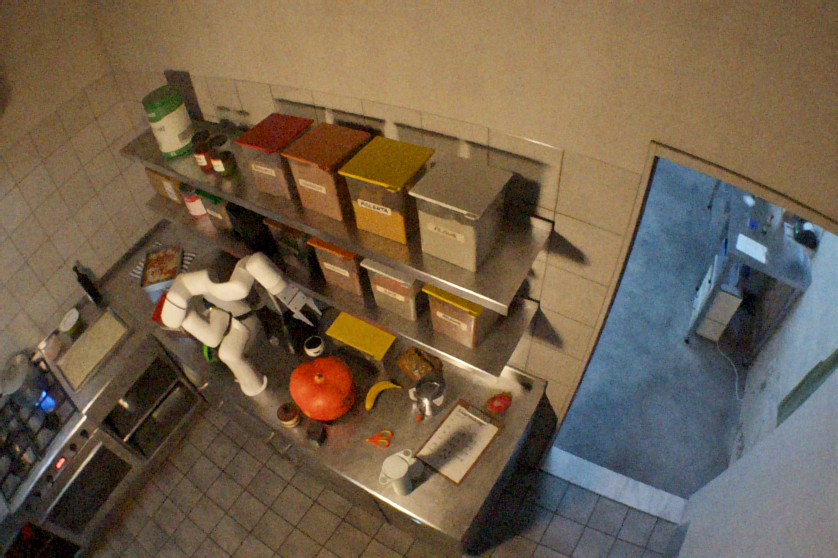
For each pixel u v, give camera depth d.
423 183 1.106
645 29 0.753
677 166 4.238
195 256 2.553
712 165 0.852
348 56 1.221
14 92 1.545
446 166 1.145
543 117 1.043
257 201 1.454
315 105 1.434
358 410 1.861
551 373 1.739
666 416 2.570
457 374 1.938
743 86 0.698
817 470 0.932
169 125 1.618
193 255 2.558
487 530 2.264
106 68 2.002
